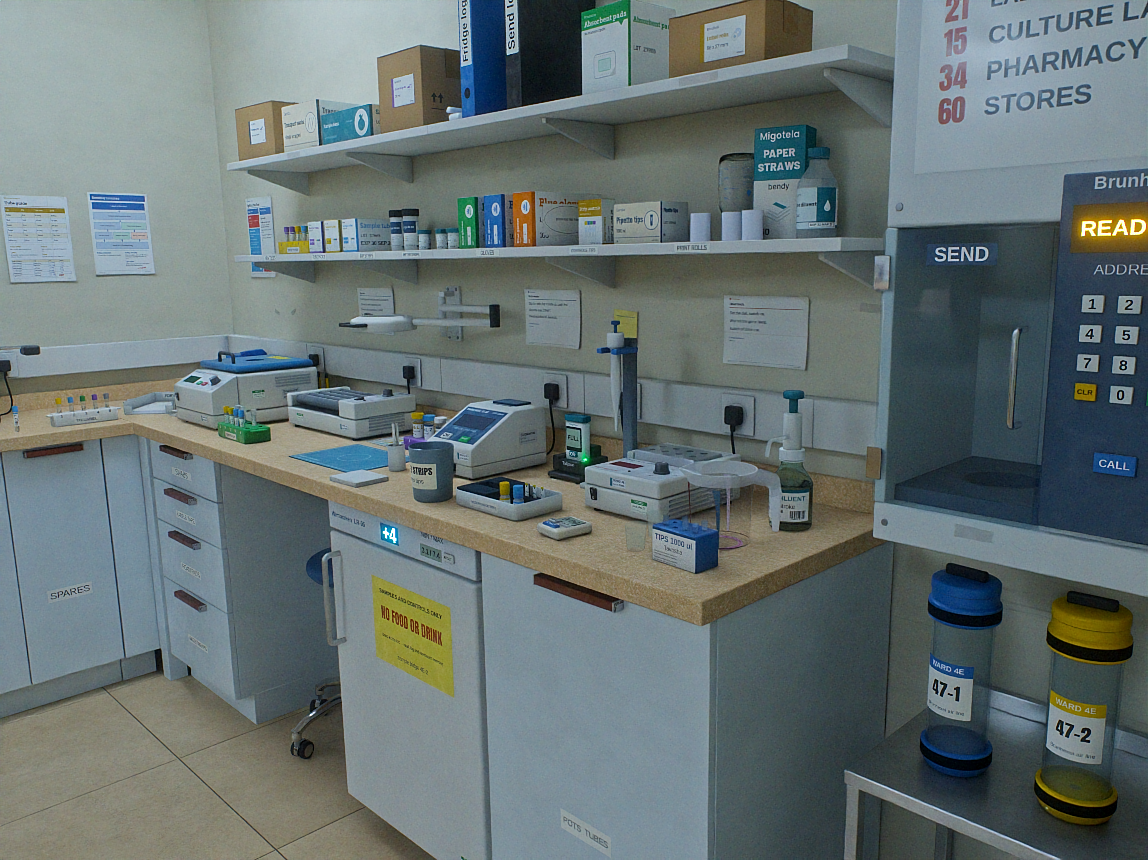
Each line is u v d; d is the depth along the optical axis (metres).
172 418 3.076
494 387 2.555
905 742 1.571
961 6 1.255
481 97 2.156
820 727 1.681
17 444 2.788
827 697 1.685
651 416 2.153
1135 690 1.535
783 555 1.574
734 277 1.992
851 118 1.751
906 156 1.339
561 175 2.323
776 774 1.591
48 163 3.263
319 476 2.209
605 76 1.911
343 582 2.213
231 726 2.850
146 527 3.113
